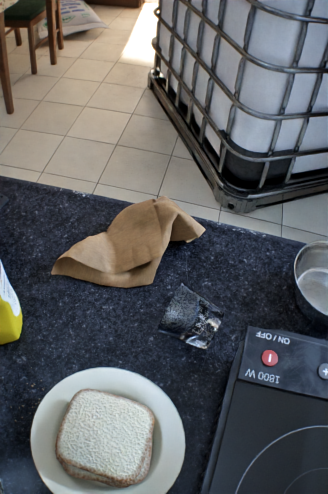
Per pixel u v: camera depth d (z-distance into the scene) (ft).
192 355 1.815
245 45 4.503
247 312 1.972
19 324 1.757
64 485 1.361
